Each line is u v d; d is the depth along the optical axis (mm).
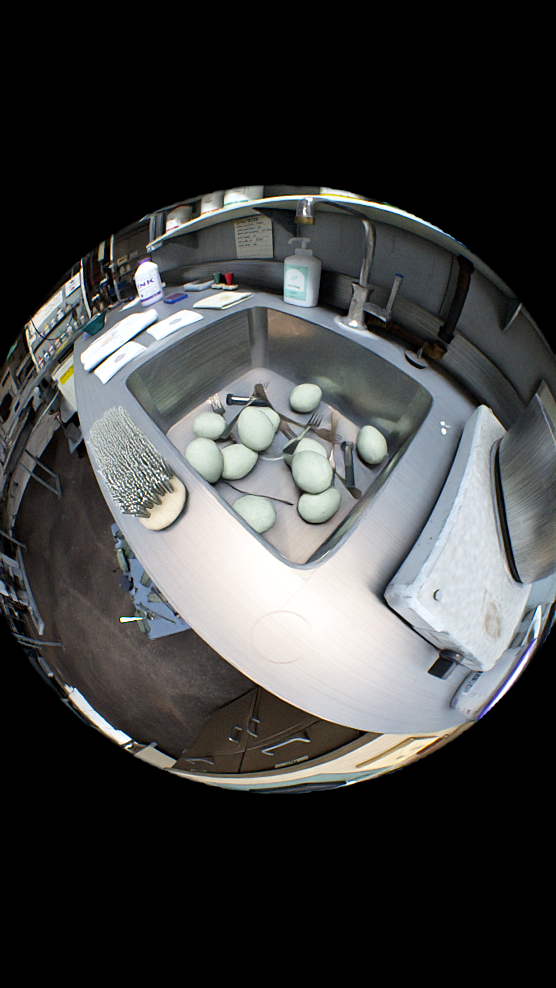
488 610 91
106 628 825
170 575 174
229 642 154
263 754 169
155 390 354
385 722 102
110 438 183
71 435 986
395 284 189
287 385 506
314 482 315
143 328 336
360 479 418
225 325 357
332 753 108
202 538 188
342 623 161
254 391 479
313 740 189
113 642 794
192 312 344
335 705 125
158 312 393
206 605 166
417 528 191
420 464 217
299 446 376
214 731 380
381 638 154
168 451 220
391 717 105
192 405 464
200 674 794
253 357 492
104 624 834
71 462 1246
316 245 231
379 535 190
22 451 559
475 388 264
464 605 97
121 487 169
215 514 196
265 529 340
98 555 1001
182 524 192
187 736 509
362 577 176
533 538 66
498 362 177
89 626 799
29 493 1127
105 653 740
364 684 134
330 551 185
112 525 835
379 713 112
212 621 161
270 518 335
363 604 167
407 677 131
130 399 254
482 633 83
